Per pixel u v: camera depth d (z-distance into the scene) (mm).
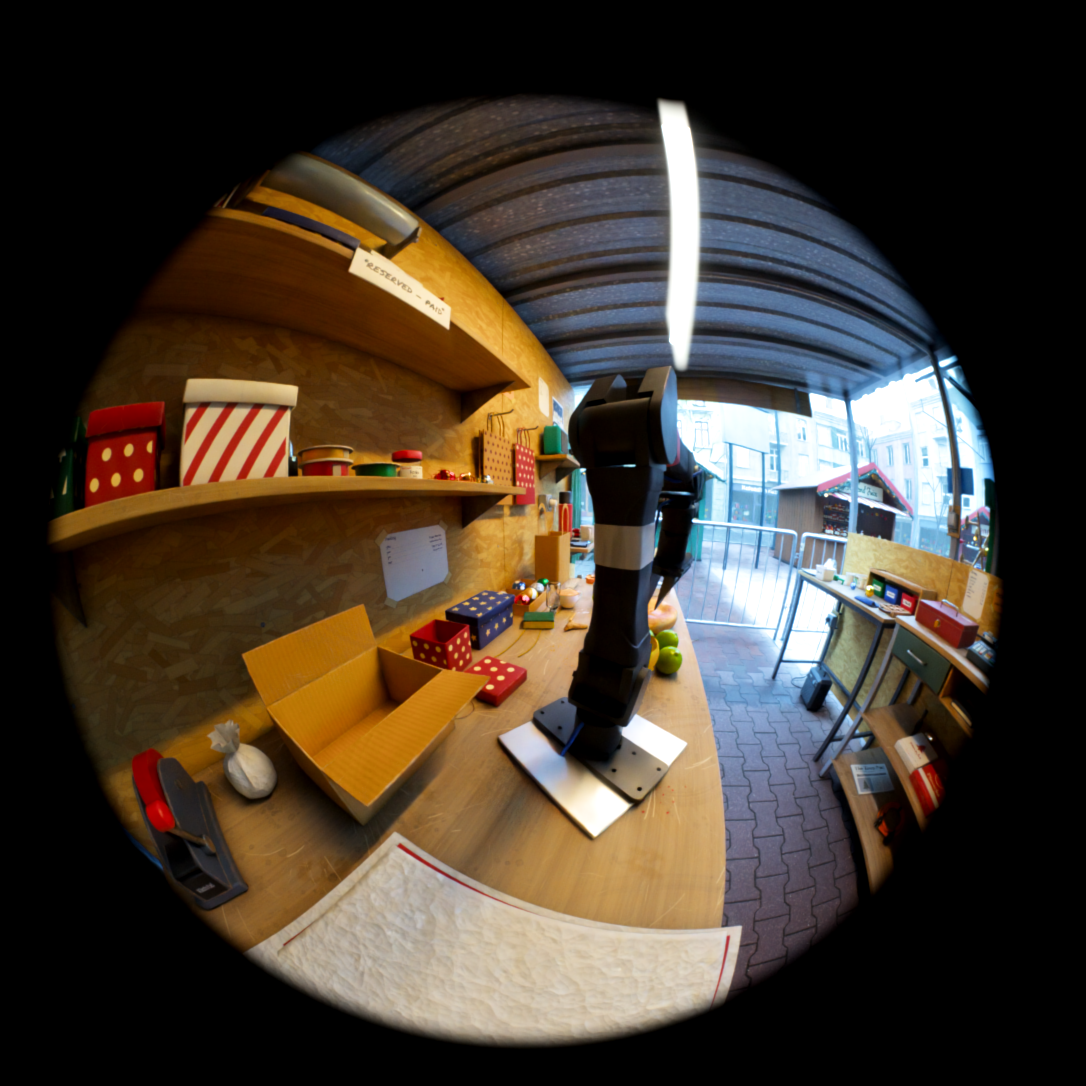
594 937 78
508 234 477
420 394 534
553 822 214
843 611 1121
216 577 220
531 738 335
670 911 90
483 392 636
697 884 108
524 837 197
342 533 420
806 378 954
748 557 6160
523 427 976
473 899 118
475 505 720
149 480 77
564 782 260
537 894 132
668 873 131
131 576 95
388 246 278
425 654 474
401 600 568
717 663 1819
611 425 209
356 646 351
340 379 348
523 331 948
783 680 1414
